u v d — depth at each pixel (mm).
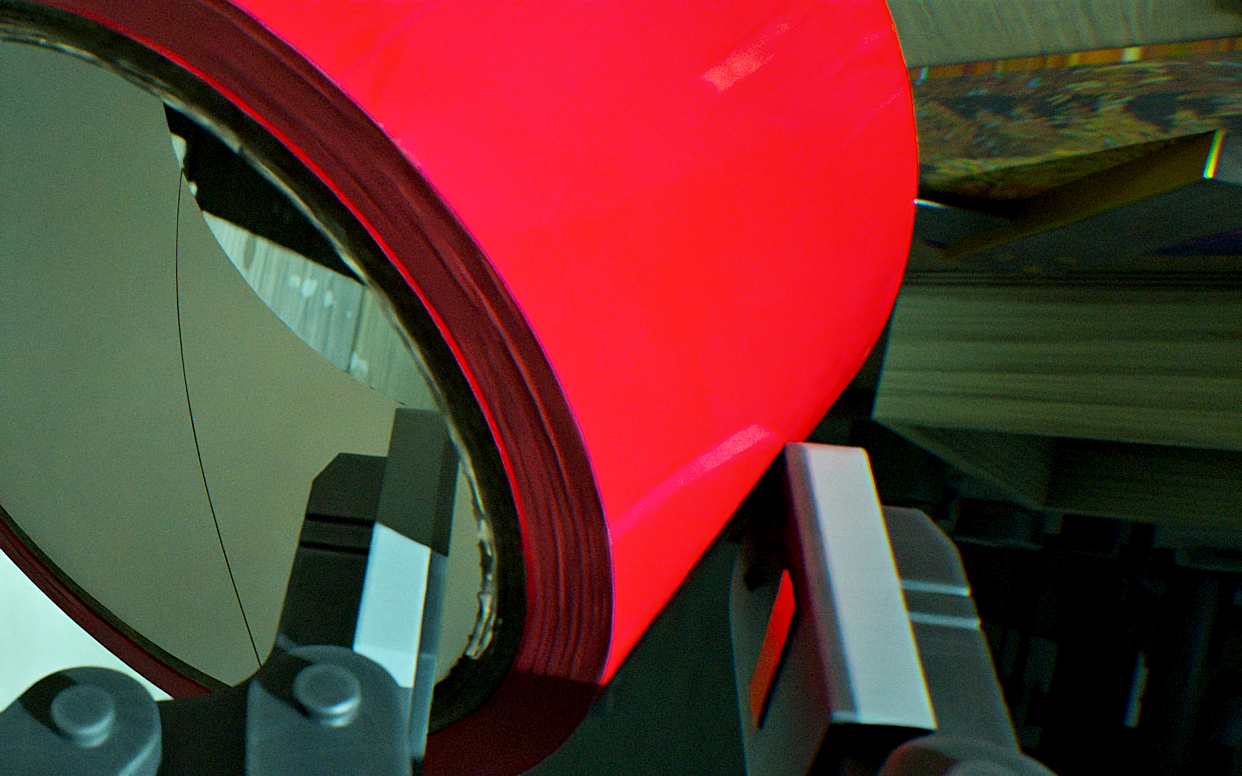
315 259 821
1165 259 598
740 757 1551
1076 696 2803
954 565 113
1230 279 598
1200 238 550
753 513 130
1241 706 3455
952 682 103
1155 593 2935
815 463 119
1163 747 2189
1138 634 3139
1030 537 1771
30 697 106
